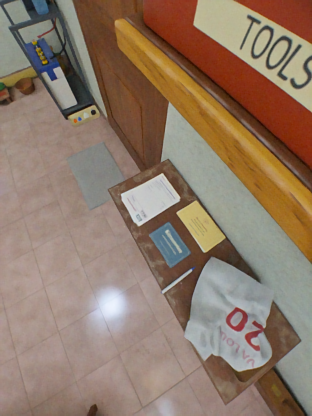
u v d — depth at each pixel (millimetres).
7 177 1313
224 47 78
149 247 500
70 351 888
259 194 86
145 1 108
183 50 102
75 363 867
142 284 1010
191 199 555
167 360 867
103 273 1037
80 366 862
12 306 973
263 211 326
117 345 896
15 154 1397
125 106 816
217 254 489
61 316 952
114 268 1047
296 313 386
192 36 91
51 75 1187
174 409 790
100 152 1374
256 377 380
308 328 370
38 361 871
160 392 817
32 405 798
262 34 62
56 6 992
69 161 1344
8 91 1607
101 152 1373
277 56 61
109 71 763
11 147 1427
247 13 62
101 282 1018
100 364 865
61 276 1033
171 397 808
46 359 874
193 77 100
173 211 541
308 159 70
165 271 474
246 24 64
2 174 1325
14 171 1333
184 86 97
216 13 72
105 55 696
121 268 1046
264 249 382
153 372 849
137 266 1049
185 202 552
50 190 1261
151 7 106
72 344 900
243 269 472
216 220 534
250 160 80
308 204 67
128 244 1101
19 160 1372
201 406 792
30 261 1069
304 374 491
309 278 300
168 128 514
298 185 70
